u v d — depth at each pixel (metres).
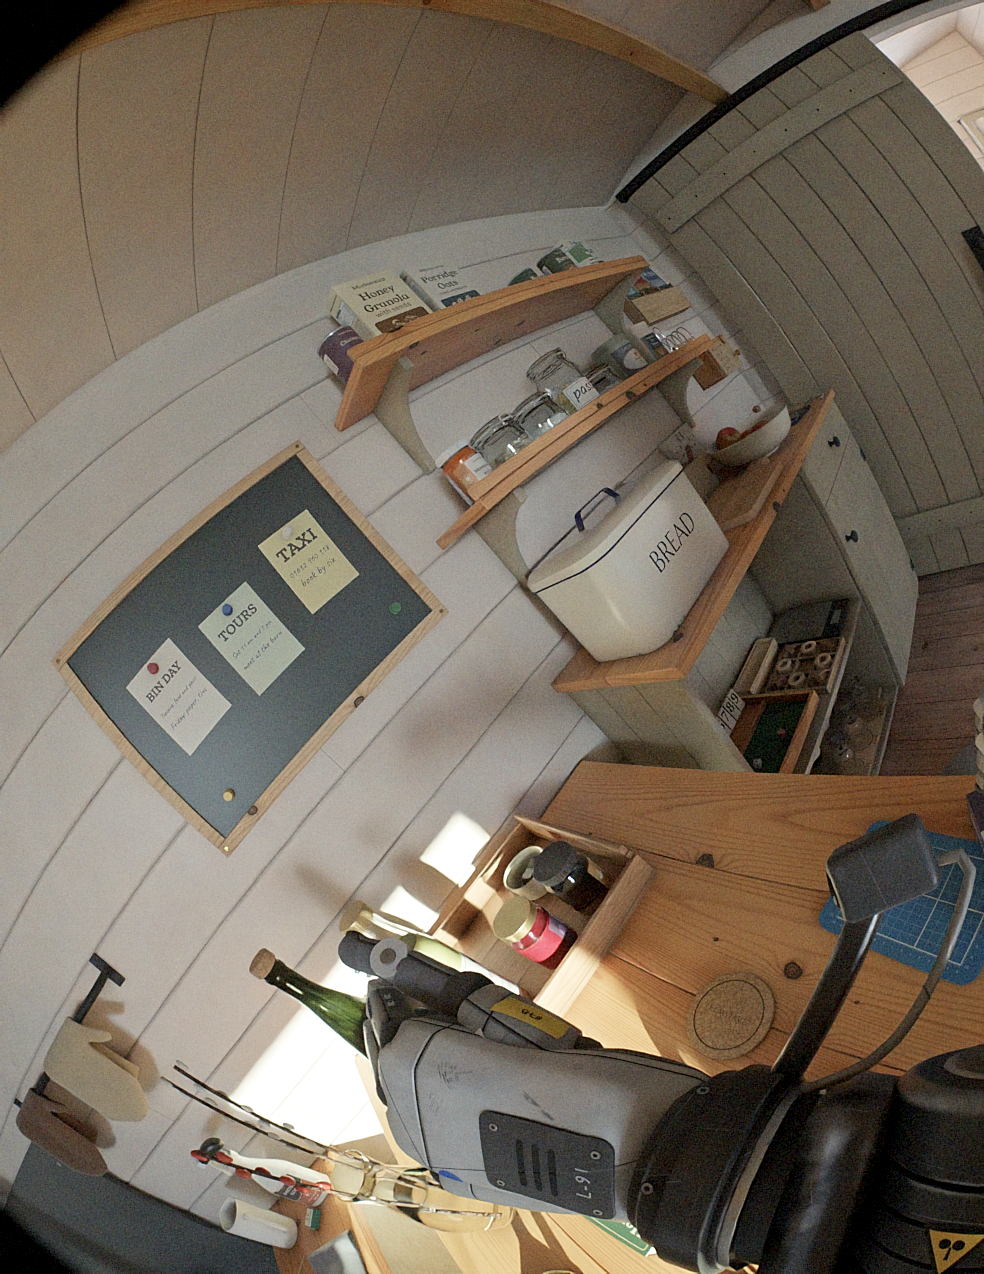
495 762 0.866
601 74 0.602
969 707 1.123
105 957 0.416
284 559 0.684
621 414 1.170
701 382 1.395
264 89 0.252
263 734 0.640
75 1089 0.243
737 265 1.236
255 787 0.621
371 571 0.768
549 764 0.931
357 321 0.694
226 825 0.584
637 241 1.376
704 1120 0.072
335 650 0.721
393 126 0.502
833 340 1.253
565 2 0.311
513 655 0.914
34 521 0.427
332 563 0.730
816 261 1.075
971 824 0.342
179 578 0.582
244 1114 0.464
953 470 1.289
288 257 0.659
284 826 0.644
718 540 0.849
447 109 0.530
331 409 0.752
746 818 0.568
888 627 1.258
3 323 0.219
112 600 0.509
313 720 0.688
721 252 1.227
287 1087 0.531
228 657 0.620
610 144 0.950
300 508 0.705
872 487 1.376
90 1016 0.361
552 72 0.540
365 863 0.708
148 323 0.502
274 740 0.648
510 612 0.920
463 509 0.888
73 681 0.460
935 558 1.568
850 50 0.393
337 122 0.415
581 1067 0.099
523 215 1.087
